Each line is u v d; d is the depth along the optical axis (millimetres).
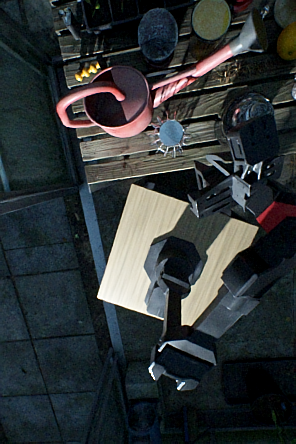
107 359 1599
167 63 521
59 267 1590
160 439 1431
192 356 424
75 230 1520
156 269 779
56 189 1101
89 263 1570
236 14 515
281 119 560
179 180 1388
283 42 481
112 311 1641
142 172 613
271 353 1639
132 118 458
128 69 438
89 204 1461
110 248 1525
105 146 603
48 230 1528
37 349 1774
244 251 300
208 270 855
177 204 803
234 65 539
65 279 1609
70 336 1731
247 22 358
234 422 1725
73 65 562
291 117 558
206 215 360
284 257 273
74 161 1380
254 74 540
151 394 1549
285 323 1574
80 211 1485
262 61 533
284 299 1532
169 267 773
